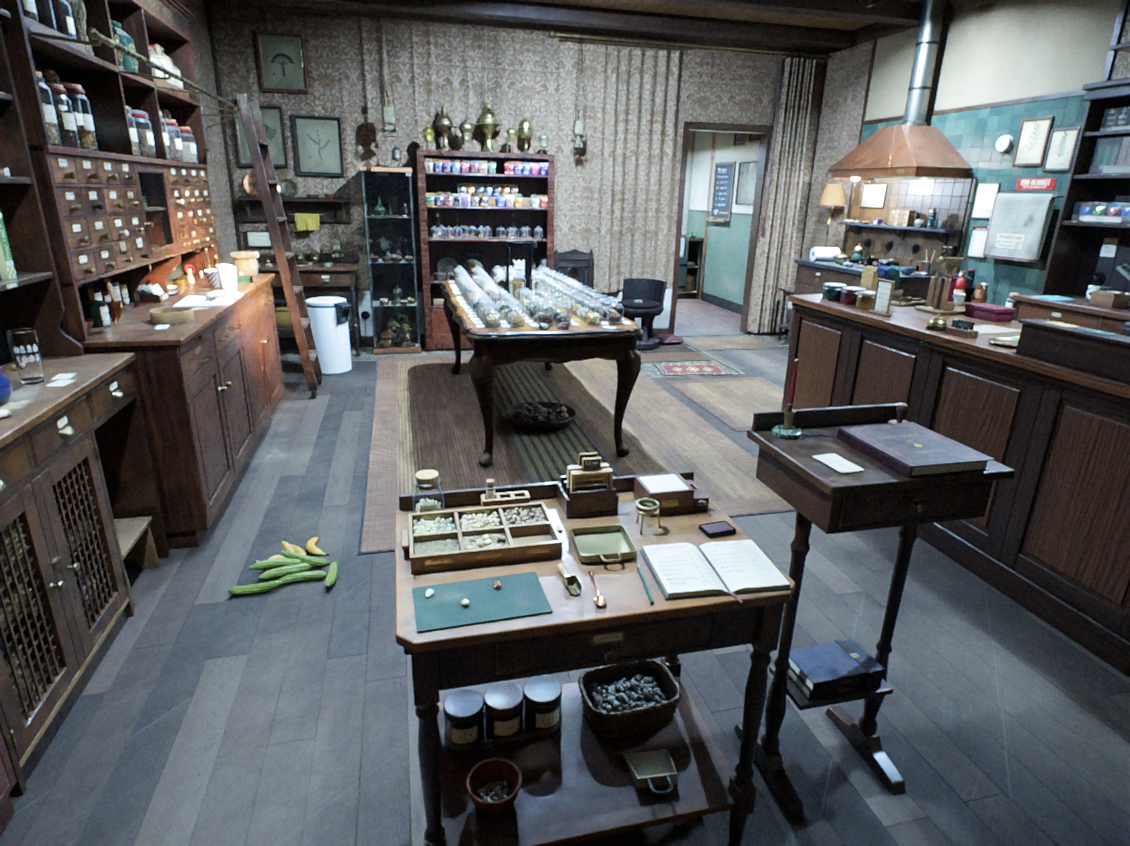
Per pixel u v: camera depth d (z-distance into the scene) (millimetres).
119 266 2799
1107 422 2206
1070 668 2208
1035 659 2247
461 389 5127
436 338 6315
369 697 2012
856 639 2328
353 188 6025
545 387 5215
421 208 5911
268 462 3705
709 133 9251
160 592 2506
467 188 6094
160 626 2313
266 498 3278
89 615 2065
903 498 1399
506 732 1562
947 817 1664
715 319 8307
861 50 6193
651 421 4502
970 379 2731
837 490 1321
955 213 5233
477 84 5998
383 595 2518
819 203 6490
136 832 1578
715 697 2044
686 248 9621
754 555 1350
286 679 2078
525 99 6133
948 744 1887
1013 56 4694
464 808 1414
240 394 3499
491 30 5887
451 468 3668
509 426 4332
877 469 1407
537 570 1299
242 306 3642
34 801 1651
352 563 2728
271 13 5464
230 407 3286
